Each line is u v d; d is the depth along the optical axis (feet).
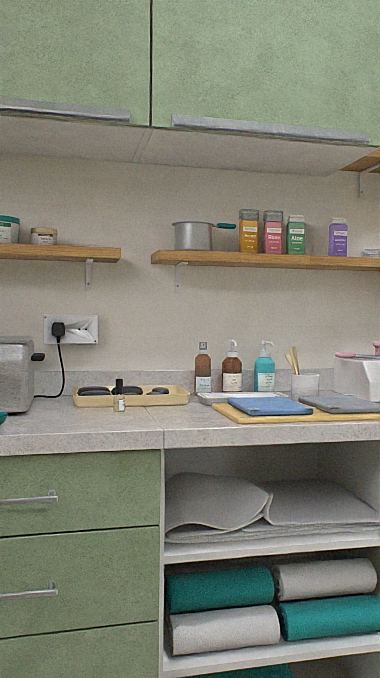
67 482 3.634
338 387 5.431
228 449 5.611
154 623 3.816
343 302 5.857
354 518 4.478
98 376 5.279
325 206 5.755
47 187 5.134
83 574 3.690
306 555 5.865
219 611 4.257
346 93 4.618
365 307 5.917
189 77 4.322
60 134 4.490
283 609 4.336
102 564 3.714
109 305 5.316
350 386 5.203
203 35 4.330
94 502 3.681
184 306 5.479
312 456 5.821
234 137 4.505
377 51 4.659
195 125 4.273
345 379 5.296
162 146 4.765
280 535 4.267
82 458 3.648
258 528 4.278
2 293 5.095
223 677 4.320
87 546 3.686
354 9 4.594
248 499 4.444
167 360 5.470
